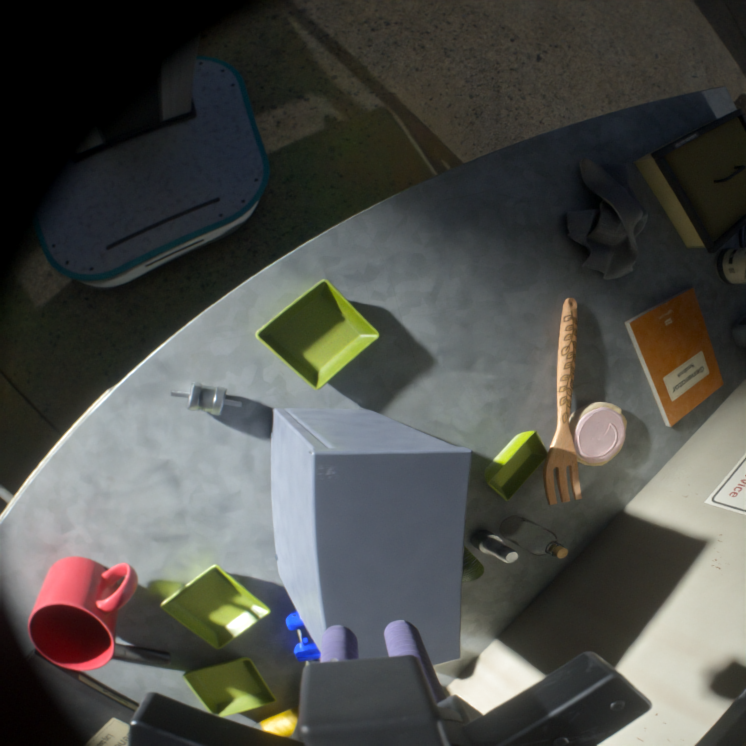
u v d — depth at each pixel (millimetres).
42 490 224
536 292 561
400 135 1045
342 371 428
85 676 244
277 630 418
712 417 866
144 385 290
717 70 1788
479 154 1233
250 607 390
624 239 602
